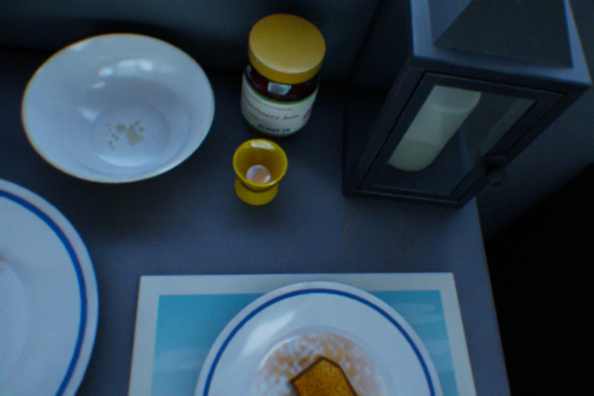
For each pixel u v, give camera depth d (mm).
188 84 487
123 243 443
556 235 842
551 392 825
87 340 381
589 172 766
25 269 409
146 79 500
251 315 413
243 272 452
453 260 498
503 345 975
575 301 785
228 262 453
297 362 414
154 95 504
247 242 466
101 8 478
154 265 439
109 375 393
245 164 467
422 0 351
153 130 493
